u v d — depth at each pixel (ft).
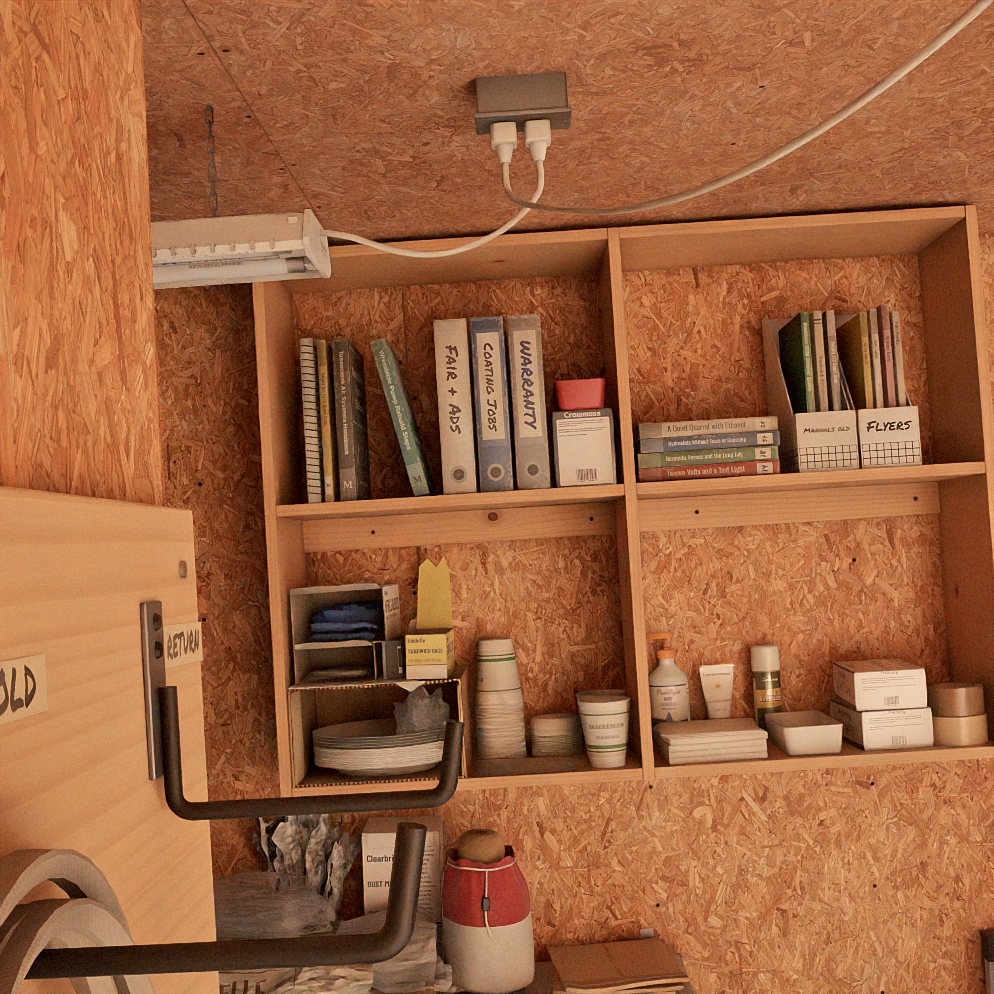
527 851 8.262
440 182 6.476
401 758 7.420
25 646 1.445
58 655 1.545
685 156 6.284
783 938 8.202
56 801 1.506
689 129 5.872
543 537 8.269
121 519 1.822
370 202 6.760
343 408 7.515
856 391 7.692
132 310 2.169
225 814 1.895
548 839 8.262
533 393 7.471
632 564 7.379
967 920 8.179
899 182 6.978
